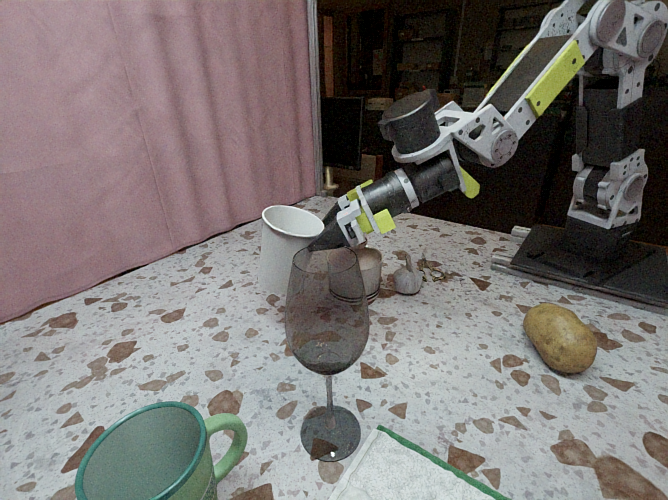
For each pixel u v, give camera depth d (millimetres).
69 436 417
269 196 1037
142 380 488
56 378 497
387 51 4977
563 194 3010
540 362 500
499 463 376
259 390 466
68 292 676
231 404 448
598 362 499
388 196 460
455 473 352
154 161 748
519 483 358
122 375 497
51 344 559
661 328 561
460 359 507
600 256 648
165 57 714
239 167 929
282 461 381
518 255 705
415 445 378
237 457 349
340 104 1508
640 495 349
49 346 555
